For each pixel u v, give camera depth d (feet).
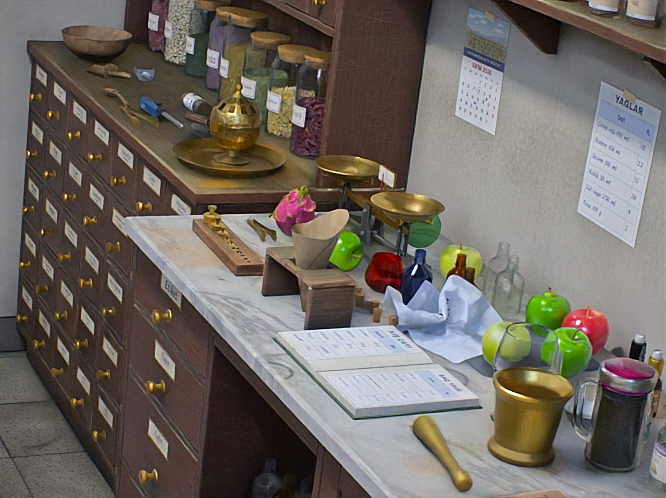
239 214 10.001
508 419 6.980
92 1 13.691
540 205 9.110
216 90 12.542
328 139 10.185
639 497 6.854
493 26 9.498
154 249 9.209
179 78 12.789
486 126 9.613
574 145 8.777
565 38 8.818
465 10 9.797
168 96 12.170
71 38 12.846
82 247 12.363
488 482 6.831
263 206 10.152
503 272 9.499
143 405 9.735
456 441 7.192
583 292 8.744
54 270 13.112
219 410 8.780
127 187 11.290
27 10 13.471
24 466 12.418
